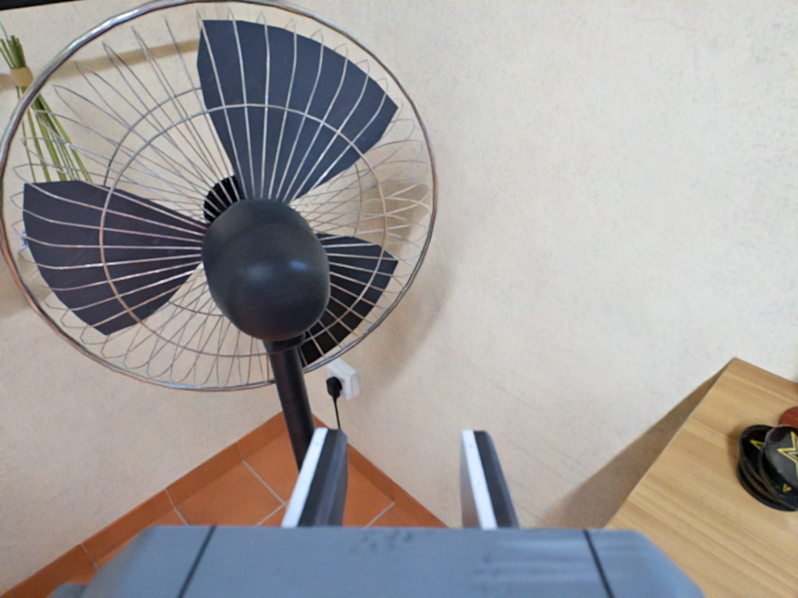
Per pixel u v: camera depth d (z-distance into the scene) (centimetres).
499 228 78.5
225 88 50.9
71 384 113.3
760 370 59.6
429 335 101.8
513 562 9.7
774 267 55.0
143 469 134.0
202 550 9.8
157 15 98.8
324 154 55.2
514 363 88.6
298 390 63.8
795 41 46.3
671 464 50.4
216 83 50.5
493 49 66.8
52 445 115.4
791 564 42.7
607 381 76.6
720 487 48.3
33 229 48.5
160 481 139.0
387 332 111.7
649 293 66.1
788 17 45.9
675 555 43.6
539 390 87.2
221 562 9.6
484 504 13.0
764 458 46.2
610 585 9.3
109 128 100.2
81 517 126.9
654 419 73.7
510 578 9.4
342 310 67.2
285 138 53.9
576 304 74.6
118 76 98.1
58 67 44.0
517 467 100.2
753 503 47.0
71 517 125.0
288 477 151.4
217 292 45.9
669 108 55.6
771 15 46.7
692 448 51.7
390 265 68.4
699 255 59.8
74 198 48.1
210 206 59.1
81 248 51.4
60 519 123.3
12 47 74.8
